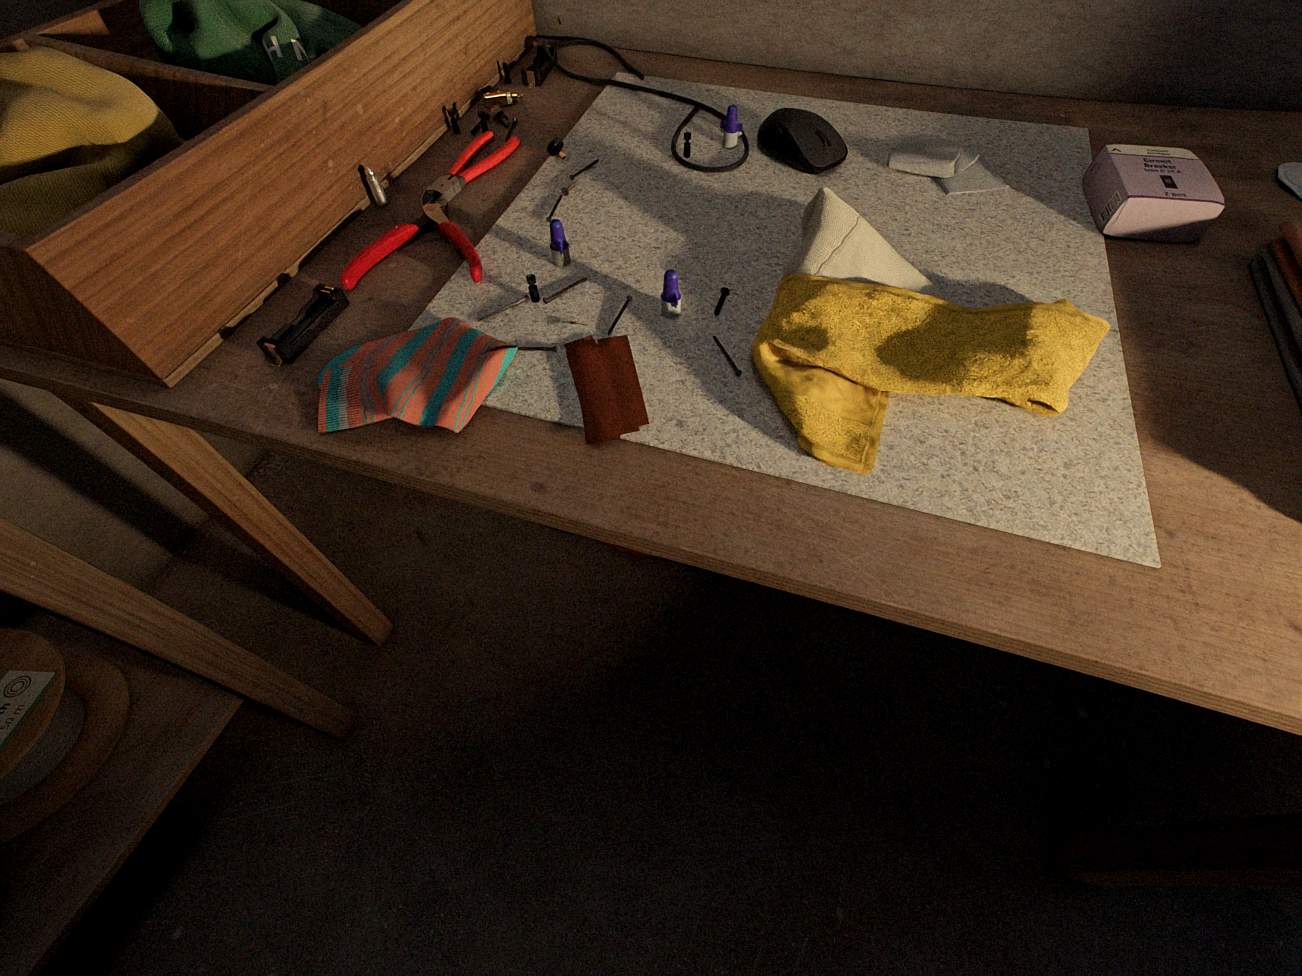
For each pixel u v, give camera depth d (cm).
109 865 81.2
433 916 93.6
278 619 121.2
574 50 85.0
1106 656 35.4
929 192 63.3
